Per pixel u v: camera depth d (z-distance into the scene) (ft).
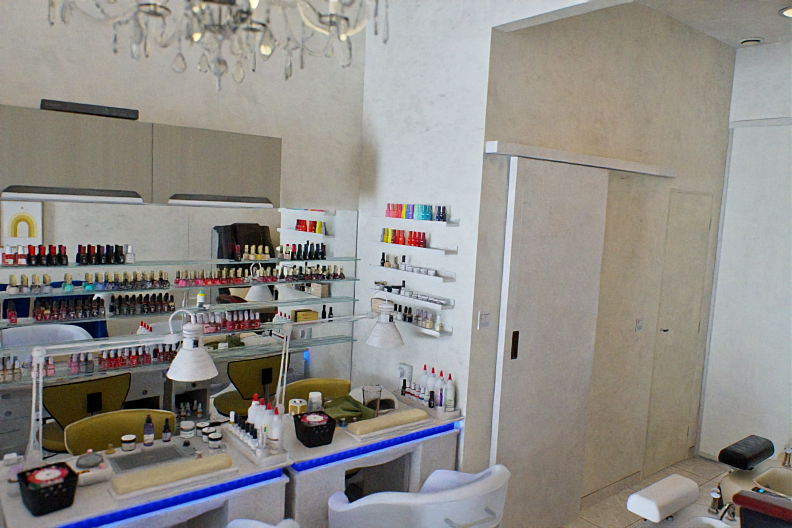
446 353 9.555
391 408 9.349
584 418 11.056
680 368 13.645
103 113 7.488
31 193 7.131
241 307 10.048
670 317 13.065
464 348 9.234
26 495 5.859
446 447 9.166
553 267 9.941
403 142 10.273
